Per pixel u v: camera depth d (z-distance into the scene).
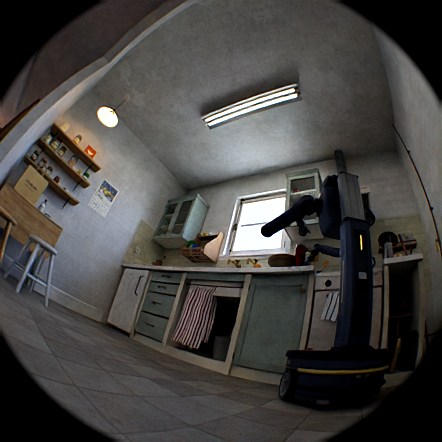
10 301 0.640
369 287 0.807
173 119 2.803
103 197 2.659
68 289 2.069
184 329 1.777
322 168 2.722
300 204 1.328
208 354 1.977
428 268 1.310
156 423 0.299
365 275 0.838
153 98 2.546
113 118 2.416
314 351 0.691
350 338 0.696
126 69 2.179
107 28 1.629
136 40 1.641
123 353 1.013
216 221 3.223
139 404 0.380
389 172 2.088
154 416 0.335
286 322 1.381
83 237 2.361
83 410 0.223
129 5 1.376
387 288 1.091
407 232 1.630
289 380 0.708
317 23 1.311
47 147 1.856
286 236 2.567
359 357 0.573
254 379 1.234
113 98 2.602
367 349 0.600
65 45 1.757
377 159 2.282
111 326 2.419
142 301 2.220
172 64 2.083
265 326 1.443
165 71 2.176
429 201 1.299
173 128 2.940
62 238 2.116
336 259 1.974
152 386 0.589
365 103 1.867
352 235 0.955
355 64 1.536
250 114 2.410
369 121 2.032
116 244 2.759
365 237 0.942
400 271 1.198
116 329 2.312
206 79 2.204
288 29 1.473
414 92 0.994
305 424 0.383
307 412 0.505
